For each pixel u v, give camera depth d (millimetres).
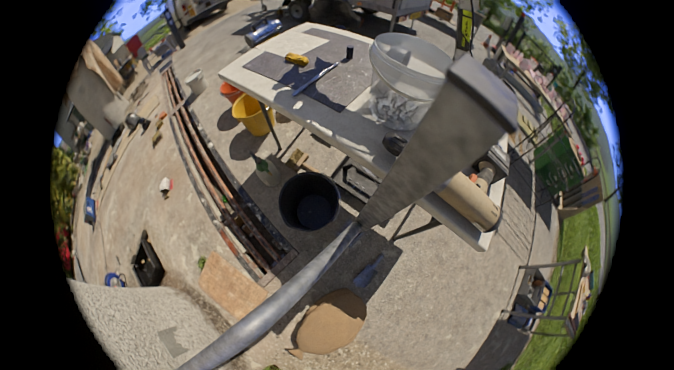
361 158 414
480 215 298
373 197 292
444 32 2457
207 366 101
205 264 902
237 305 847
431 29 2407
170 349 302
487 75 74
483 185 327
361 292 933
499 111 62
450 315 842
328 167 1213
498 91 69
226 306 823
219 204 1104
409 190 195
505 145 449
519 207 1118
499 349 604
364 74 517
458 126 94
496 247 1001
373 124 444
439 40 2189
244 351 728
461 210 325
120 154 1259
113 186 1092
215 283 886
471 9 195
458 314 837
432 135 117
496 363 525
